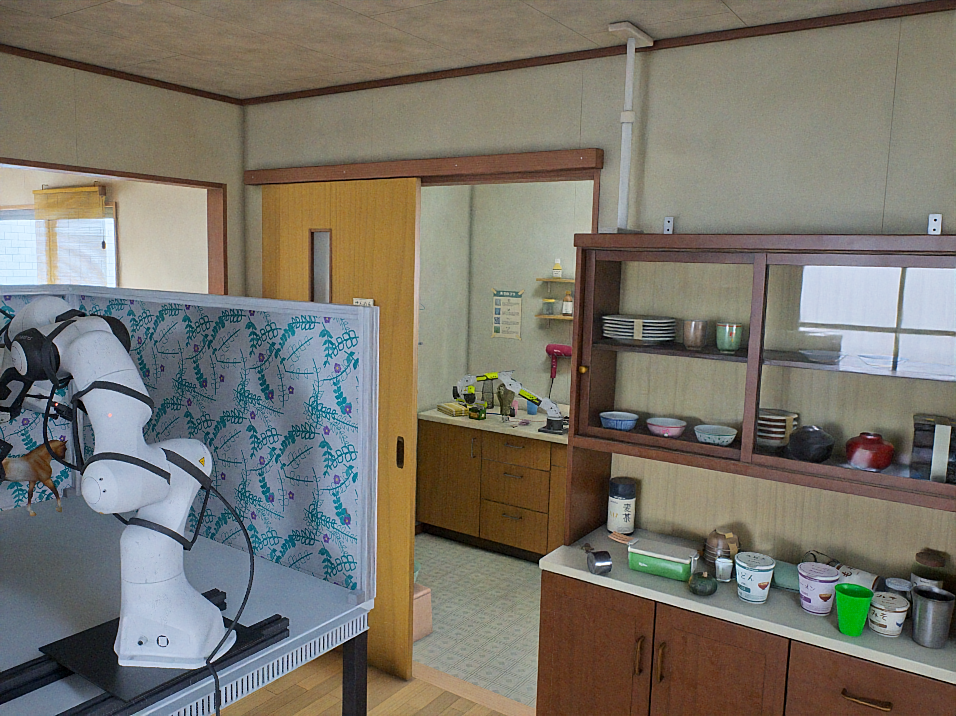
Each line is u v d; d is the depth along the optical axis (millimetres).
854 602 1806
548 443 4224
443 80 2843
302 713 2905
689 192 2367
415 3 2088
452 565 4357
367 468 1754
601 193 2530
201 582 1875
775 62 2197
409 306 2966
